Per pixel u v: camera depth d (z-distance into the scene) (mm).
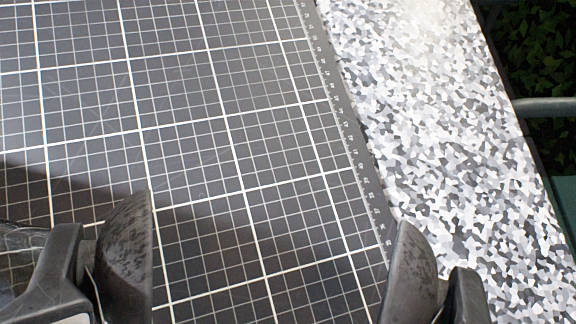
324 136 254
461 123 282
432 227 248
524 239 257
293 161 244
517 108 427
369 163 253
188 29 265
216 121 244
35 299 72
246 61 264
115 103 236
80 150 222
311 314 213
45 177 213
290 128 252
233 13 277
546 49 1132
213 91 251
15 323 67
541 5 1150
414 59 296
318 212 235
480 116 288
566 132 1091
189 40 262
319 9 297
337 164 249
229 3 280
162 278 206
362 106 272
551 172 1149
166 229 215
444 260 241
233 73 259
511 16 1250
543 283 248
